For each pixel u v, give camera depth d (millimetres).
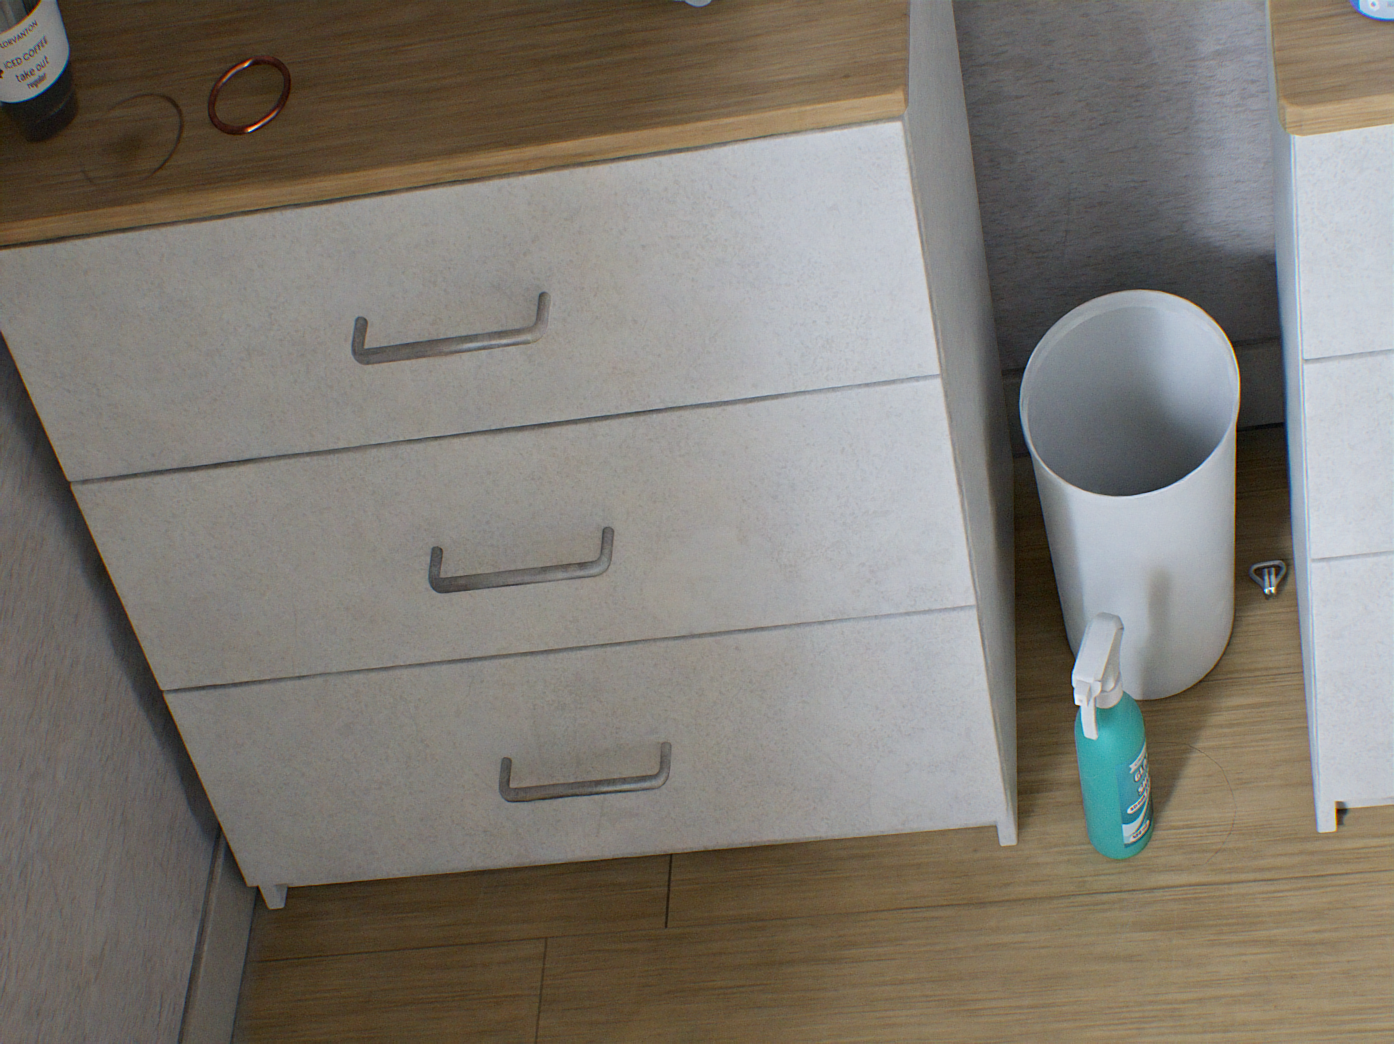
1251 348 2672
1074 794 2542
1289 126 1915
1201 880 2460
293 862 2598
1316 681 2296
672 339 2121
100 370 2194
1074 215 2593
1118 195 2573
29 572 2262
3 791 2189
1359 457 2125
